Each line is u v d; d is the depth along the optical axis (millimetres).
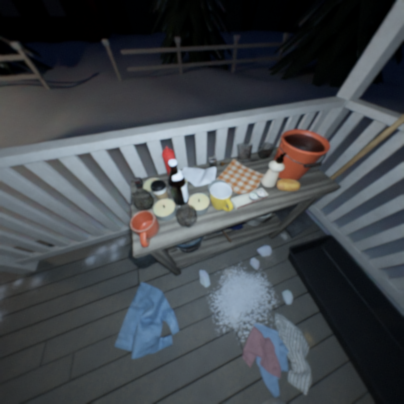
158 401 747
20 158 533
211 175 693
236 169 786
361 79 785
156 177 749
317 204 1263
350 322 921
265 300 1007
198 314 961
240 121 728
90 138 593
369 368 800
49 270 1129
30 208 740
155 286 1061
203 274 1071
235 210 621
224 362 827
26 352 853
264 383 779
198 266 1145
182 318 948
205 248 1018
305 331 908
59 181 674
